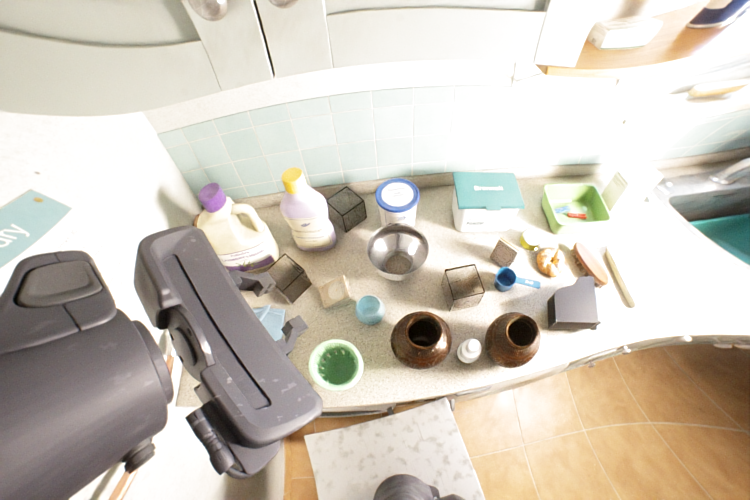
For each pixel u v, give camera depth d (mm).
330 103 722
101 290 158
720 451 1228
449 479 626
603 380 1371
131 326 148
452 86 717
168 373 158
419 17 301
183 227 247
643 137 892
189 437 651
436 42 329
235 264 795
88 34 278
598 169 998
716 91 839
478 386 649
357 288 809
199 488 669
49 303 142
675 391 1331
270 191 934
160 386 144
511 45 333
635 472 1169
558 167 974
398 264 844
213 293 229
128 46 282
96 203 502
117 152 558
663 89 887
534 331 595
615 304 730
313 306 783
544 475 1158
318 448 682
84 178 487
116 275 523
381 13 294
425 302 780
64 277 154
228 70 319
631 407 1292
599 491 1133
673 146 946
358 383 668
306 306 783
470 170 965
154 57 288
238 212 698
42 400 118
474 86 720
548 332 708
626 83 698
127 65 292
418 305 776
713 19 519
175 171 782
